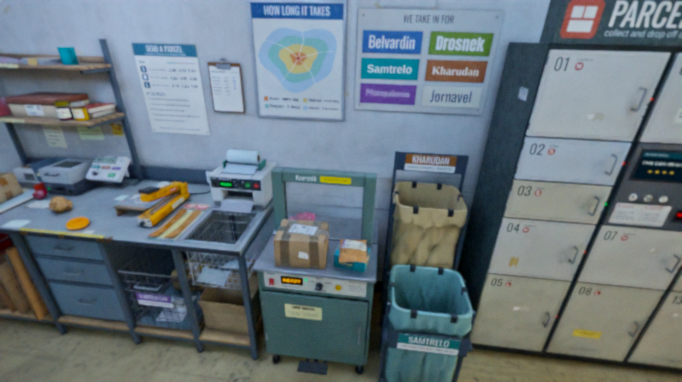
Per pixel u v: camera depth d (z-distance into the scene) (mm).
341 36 1811
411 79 1855
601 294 1746
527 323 1896
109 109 2077
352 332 1747
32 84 2185
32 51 2084
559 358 2053
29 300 2002
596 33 1240
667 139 1369
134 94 2125
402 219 1809
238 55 1934
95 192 2162
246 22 1849
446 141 2001
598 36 1243
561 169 1481
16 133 2321
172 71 2022
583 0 1200
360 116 2001
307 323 1761
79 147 2357
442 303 1937
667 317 1758
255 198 1970
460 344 1582
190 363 1984
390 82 1881
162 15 1889
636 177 1451
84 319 2096
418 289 1927
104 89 2136
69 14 1953
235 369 1955
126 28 1947
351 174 1653
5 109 1940
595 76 1302
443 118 1943
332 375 1933
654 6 1182
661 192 1471
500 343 1992
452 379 1927
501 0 1652
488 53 1749
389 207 2118
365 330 1728
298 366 1813
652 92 1300
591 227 1583
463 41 1739
